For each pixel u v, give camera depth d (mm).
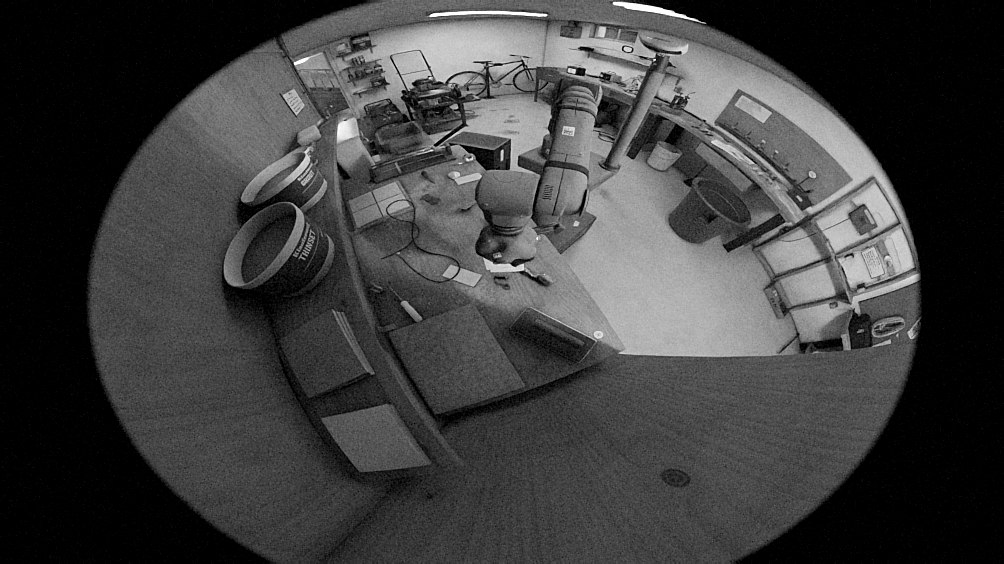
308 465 165
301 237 219
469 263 768
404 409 245
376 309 726
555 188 281
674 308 1538
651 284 1589
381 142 1049
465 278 744
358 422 224
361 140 781
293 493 104
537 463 264
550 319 698
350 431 220
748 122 746
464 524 136
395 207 816
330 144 405
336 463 210
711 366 334
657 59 175
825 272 943
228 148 166
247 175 254
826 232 773
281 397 216
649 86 307
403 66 1397
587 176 291
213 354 144
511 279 753
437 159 905
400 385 254
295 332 247
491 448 371
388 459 210
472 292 741
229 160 184
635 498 118
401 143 1020
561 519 120
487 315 721
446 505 185
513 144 2038
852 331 563
